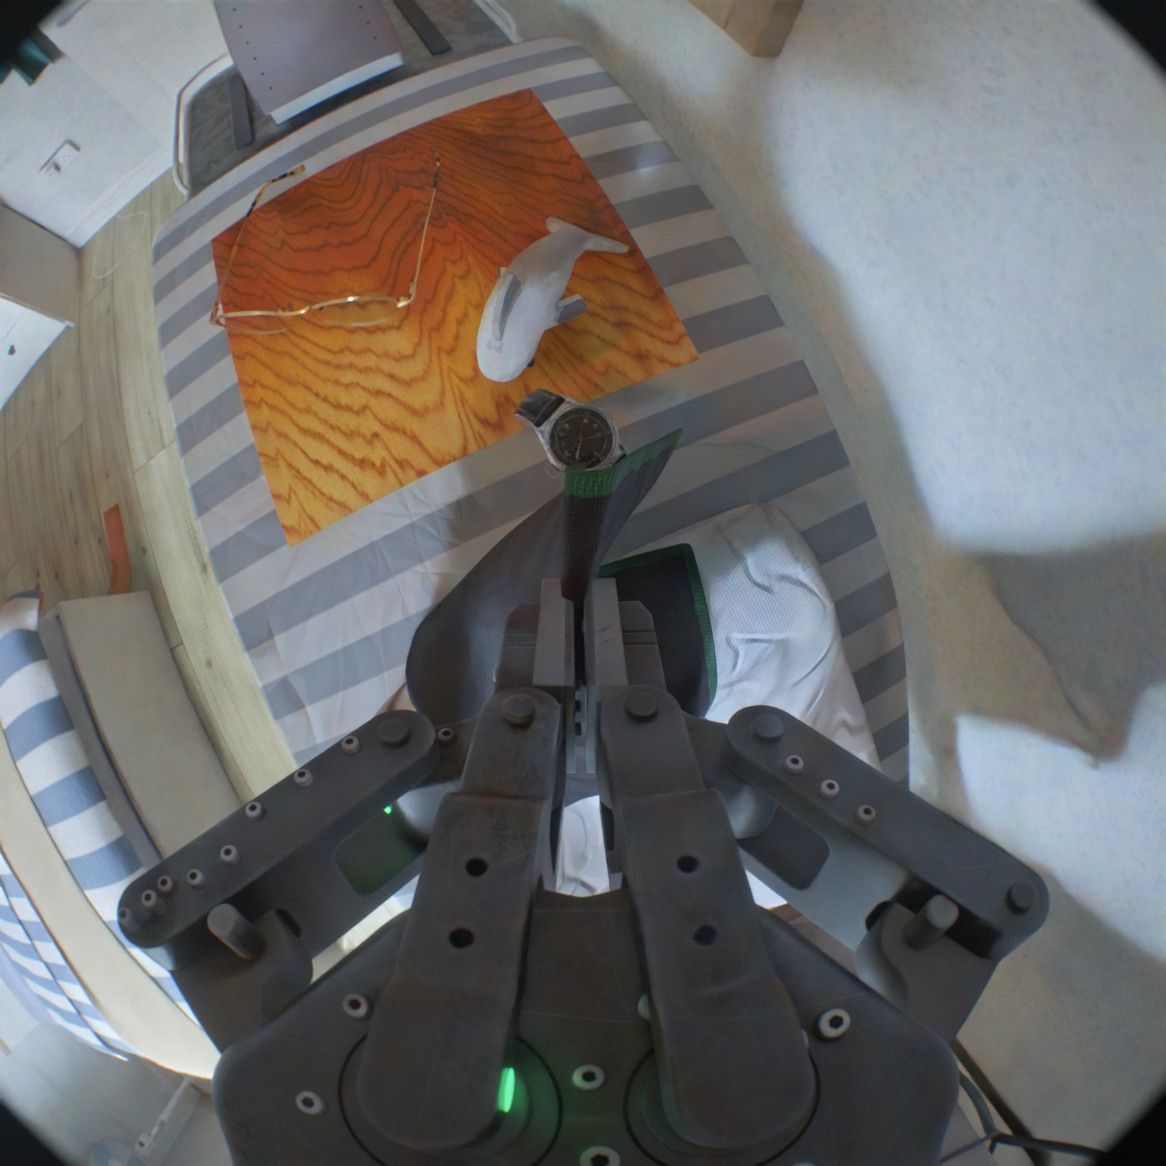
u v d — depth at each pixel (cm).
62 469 112.6
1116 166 6.0
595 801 25.5
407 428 28.3
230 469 28.2
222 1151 89.8
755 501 28.9
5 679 62.8
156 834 83.7
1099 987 14.8
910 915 5.3
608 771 7.3
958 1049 40.0
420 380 28.2
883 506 35.8
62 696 75.5
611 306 28.1
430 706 22.1
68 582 114.8
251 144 27.5
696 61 24.3
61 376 110.4
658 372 28.4
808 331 34.6
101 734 81.6
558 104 27.1
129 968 66.5
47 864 64.9
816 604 22.8
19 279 74.9
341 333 27.9
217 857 5.4
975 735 32.3
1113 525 15.0
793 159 24.2
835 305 29.8
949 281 19.1
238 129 26.9
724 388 28.5
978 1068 33.1
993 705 29.1
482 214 27.6
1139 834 14.4
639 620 11.1
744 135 26.6
